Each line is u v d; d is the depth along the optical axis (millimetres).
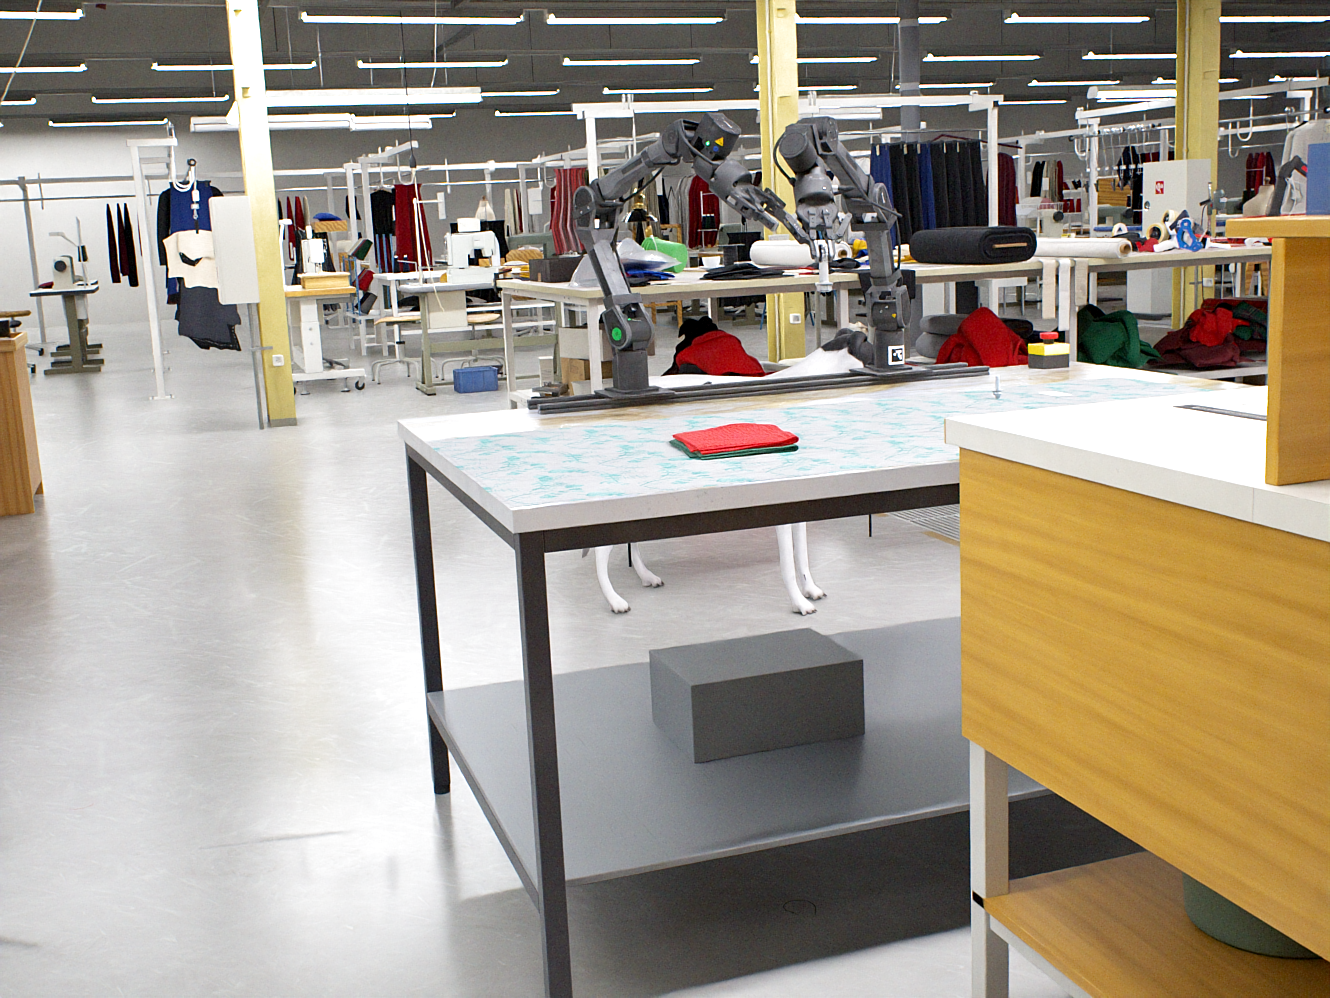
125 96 17347
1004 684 1925
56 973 2418
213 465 7754
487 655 4093
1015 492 1850
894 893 2560
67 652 4322
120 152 21727
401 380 11671
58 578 5290
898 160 11165
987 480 1912
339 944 2471
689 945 2412
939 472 2195
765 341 13644
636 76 24092
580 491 2094
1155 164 11222
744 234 14289
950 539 5239
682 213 16921
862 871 2651
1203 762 1553
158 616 4688
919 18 12930
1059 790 1826
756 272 6515
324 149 22669
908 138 12003
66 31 21229
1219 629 1506
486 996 2282
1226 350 7317
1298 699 1408
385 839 2888
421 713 3629
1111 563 1672
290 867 2781
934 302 14247
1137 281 14178
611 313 3015
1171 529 1563
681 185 16860
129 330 20019
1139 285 14155
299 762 3332
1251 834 1493
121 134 21691
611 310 3014
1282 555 1408
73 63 13963
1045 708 1837
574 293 6254
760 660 2688
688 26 24242
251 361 14114
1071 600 1757
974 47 17085
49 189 21494
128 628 4559
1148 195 11340
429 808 3032
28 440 6700
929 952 2353
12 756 3460
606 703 2935
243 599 4856
